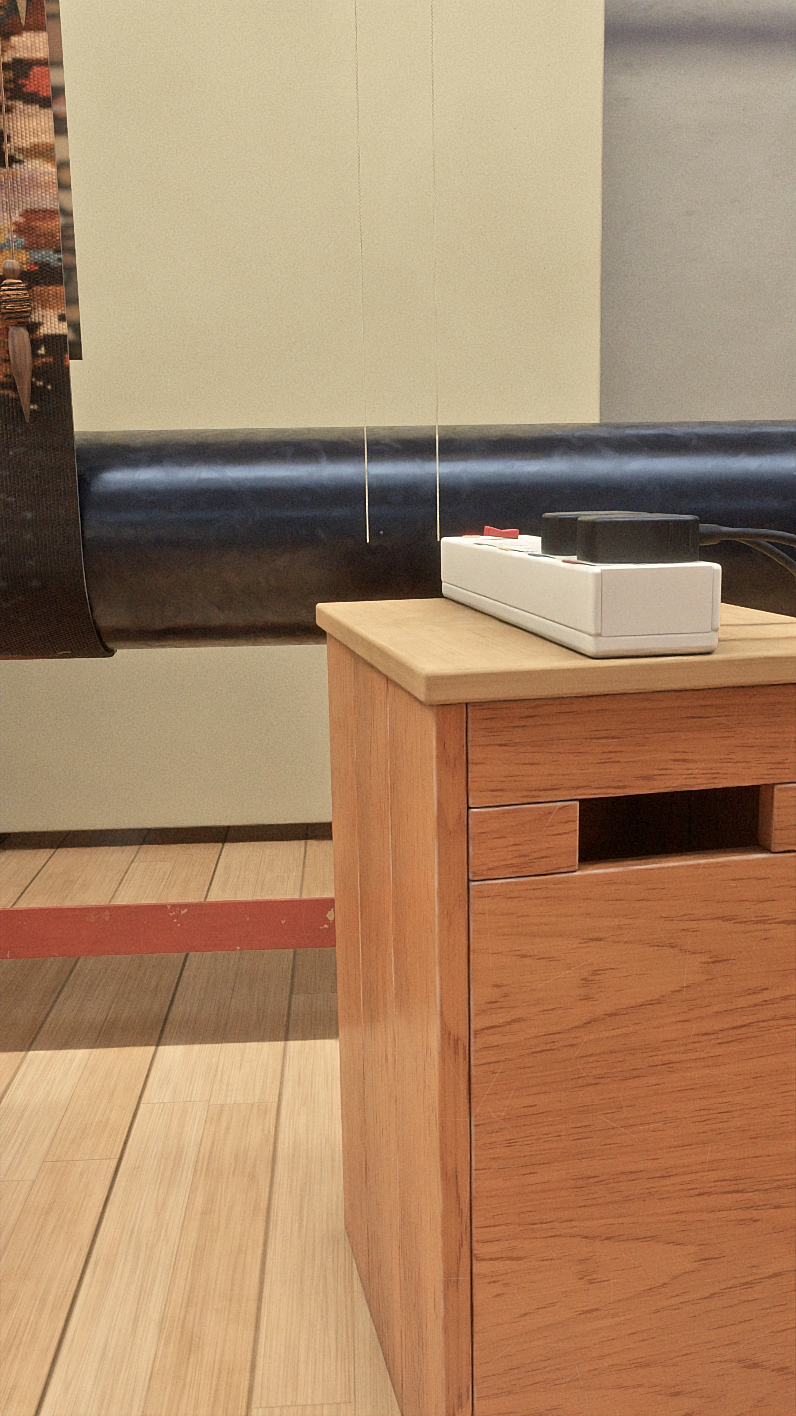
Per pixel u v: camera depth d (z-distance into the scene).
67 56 1.646
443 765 0.547
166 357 1.725
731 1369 0.642
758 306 2.174
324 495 1.028
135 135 1.669
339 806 0.814
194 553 1.024
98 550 1.019
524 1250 0.600
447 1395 0.607
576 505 1.036
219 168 1.682
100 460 1.036
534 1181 0.595
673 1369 0.634
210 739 1.831
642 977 0.588
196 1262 0.872
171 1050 1.197
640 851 0.885
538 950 0.573
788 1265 0.638
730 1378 0.643
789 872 0.596
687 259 2.153
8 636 1.054
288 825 1.969
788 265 2.164
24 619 1.039
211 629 1.071
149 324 1.716
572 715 0.555
